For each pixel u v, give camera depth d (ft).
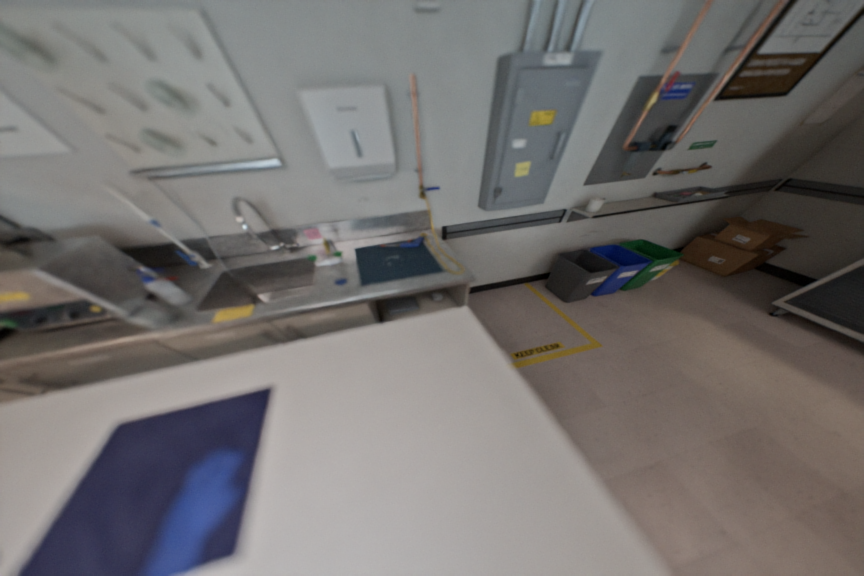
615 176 4.792
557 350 5.219
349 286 3.206
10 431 1.857
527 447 1.602
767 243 6.295
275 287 4.279
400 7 2.385
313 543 1.287
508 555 1.219
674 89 3.680
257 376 2.152
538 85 2.930
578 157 4.254
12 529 1.392
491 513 1.349
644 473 3.429
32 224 3.081
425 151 3.540
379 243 4.239
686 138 4.493
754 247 6.361
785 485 3.251
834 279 4.742
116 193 2.442
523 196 4.238
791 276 6.682
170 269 3.834
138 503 1.459
